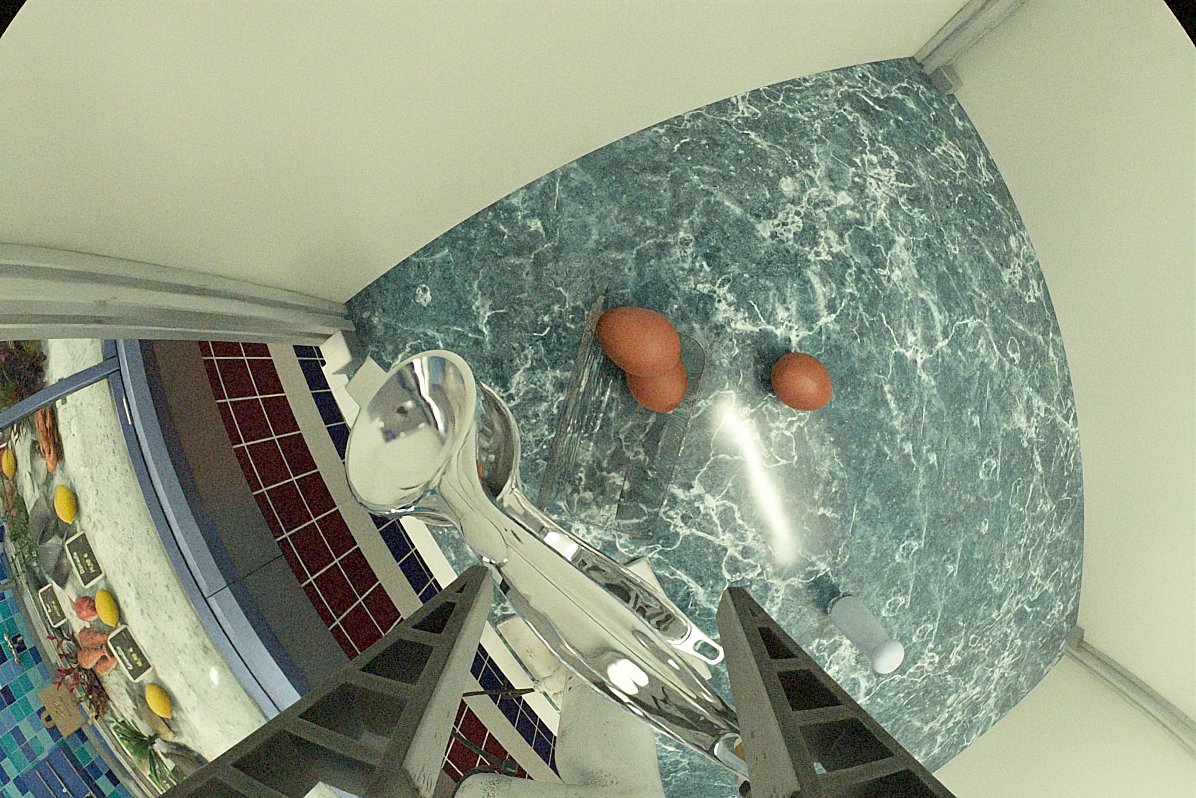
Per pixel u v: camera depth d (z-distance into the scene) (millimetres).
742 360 464
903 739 527
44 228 76
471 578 93
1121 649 325
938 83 389
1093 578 443
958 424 462
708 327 461
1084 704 356
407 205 360
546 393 475
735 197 442
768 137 430
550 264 459
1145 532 291
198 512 505
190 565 476
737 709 74
